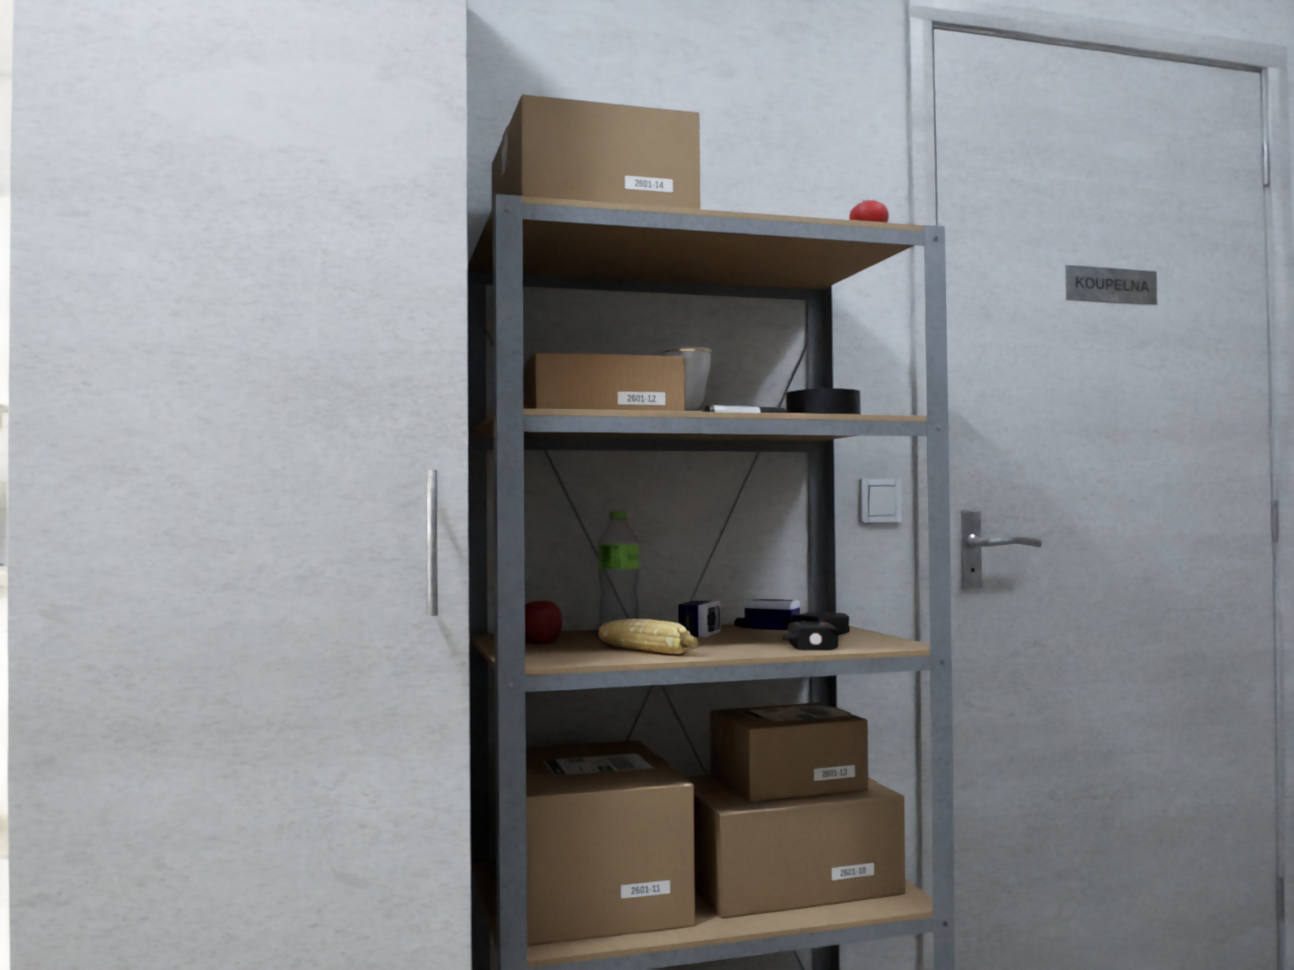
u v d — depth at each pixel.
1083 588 2.087
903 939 1.964
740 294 1.897
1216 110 2.202
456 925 1.241
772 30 1.936
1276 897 2.198
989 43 2.060
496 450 1.365
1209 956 2.149
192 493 1.175
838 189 1.964
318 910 1.200
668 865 1.460
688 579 1.870
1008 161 2.065
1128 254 2.134
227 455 1.186
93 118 1.157
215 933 1.171
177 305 1.176
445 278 1.255
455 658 1.248
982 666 2.023
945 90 2.031
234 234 1.193
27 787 1.125
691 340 1.881
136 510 1.160
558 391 1.488
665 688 1.854
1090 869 2.078
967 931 2.003
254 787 1.185
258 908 1.183
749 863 1.509
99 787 1.143
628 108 1.481
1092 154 2.117
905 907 1.530
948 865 1.519
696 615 1.691
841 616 1.702
